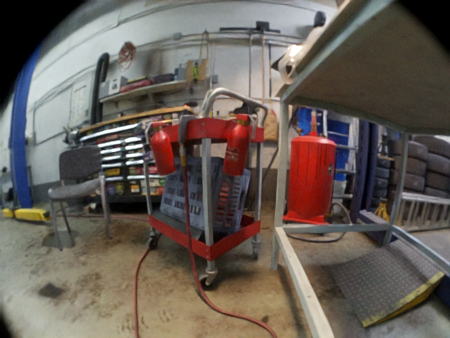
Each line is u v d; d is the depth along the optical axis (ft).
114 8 3.703
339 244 4.127
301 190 4.401
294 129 6.496
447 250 2.221
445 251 2.208
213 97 1.821
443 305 1.506
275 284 2.880
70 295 1.951
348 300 2.323
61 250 3.086
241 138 2.111
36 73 4.035
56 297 1.766
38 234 3.588
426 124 1.656
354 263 3.026
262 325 2.038
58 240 3.036
